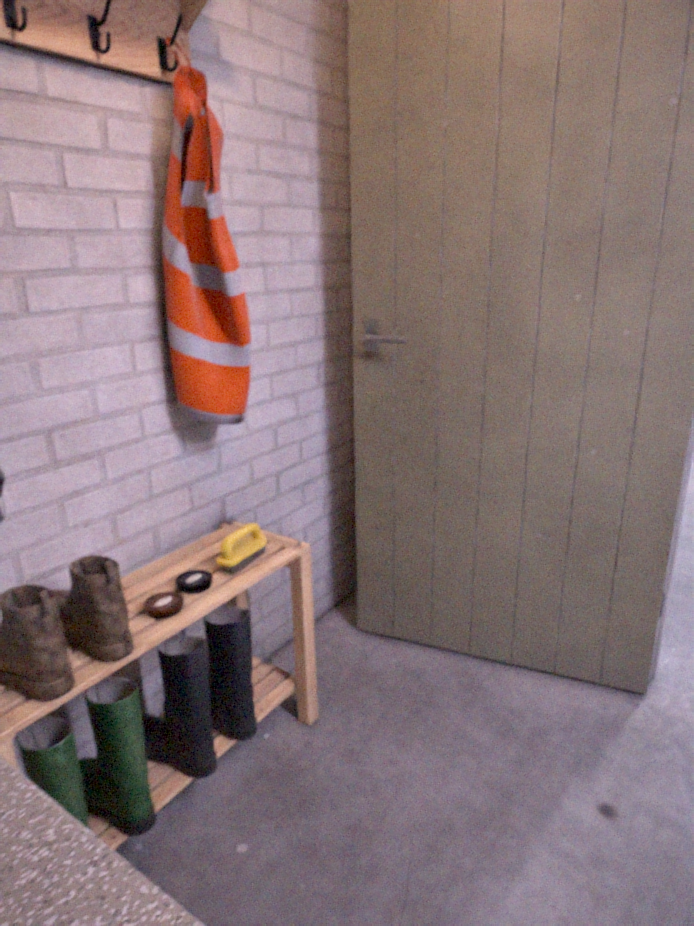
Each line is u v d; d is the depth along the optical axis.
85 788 1.303
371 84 1.558
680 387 1.499
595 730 1.660
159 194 1.360
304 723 1.701
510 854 1.326
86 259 1.245
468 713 1.730
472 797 1.465
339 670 1.916
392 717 1.720
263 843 1.361
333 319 1.959
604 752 1.588
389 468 1.871
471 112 1.491
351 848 1.346
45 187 1.155
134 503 1.447
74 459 1.300
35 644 0.982
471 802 1.452
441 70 1.488
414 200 1.604
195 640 1.355
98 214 1.248
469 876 1.281
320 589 2.164
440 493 1.831
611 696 1.784
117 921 0.317
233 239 1.559
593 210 1.455
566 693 1.800
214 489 1.653
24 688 1.026
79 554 1.347
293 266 1.760
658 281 1.448
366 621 2.082
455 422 1.746
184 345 1.375
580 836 1.363
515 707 1.749
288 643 2.053
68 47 1.125
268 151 1.604
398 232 1.645
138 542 1.474
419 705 1.763
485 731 1.664
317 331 1.904
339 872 1.295
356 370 1.814
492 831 1.379
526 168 1.482
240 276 1.376
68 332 1.240
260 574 1.408
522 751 1.596
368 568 2.013
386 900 1.237
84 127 1.195
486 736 1.647
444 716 1.720
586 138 1.416
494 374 1.662
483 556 1.840
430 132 1.539
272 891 1.259
